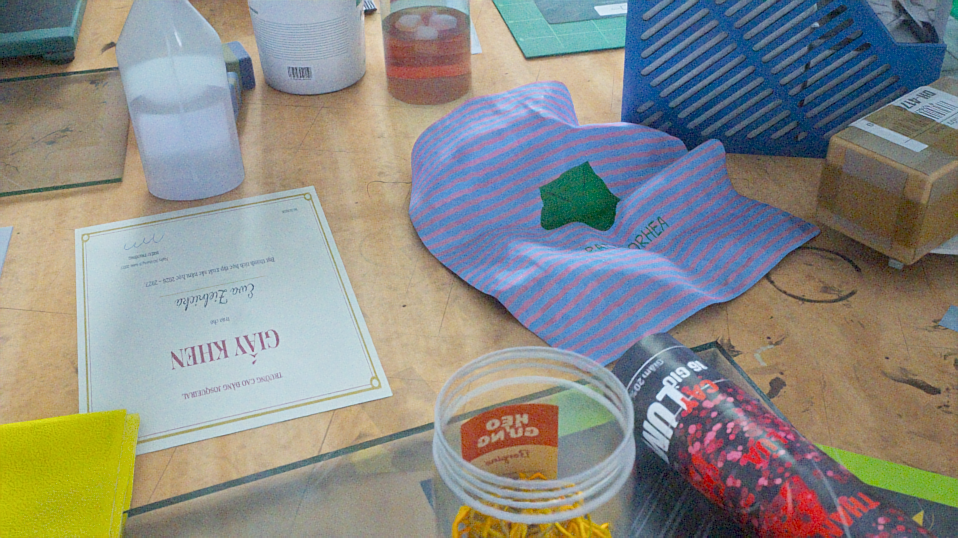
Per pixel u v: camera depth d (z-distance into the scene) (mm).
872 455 658
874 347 740
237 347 758
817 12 875
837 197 784
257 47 1088
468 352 748
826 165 781
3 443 666
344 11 1040
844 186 775
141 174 959
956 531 609
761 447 571
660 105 947
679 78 929
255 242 866
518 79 1095
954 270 810
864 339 748
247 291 812
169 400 715
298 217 894
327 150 986
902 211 745
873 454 659
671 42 911
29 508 627
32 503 630
